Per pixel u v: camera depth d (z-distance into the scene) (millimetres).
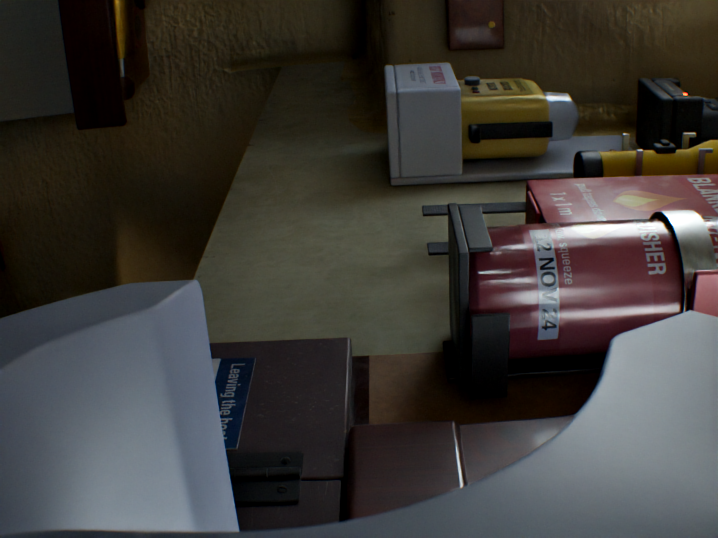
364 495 394
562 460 60
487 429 441
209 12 1320
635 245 478
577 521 53
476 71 963
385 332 574
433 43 956
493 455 421
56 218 1353
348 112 1051
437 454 419
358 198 794
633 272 470
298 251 697
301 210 776
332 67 1282
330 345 534
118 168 1369
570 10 913
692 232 476
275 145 953
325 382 497
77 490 93
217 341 575
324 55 1352
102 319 99
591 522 52
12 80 1133
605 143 876
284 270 667
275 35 1347
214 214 1430
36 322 99
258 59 1351
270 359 523
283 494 404
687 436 63
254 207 790
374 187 817
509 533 52
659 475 57
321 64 1307
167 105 1359
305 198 802
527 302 471
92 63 1028
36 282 1364
